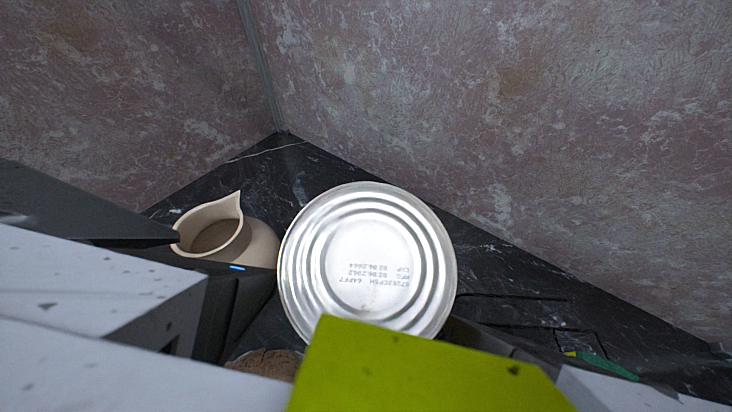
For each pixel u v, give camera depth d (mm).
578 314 433
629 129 291
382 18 365
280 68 564
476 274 470
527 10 273
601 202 363
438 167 494
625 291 440
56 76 339
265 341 376
